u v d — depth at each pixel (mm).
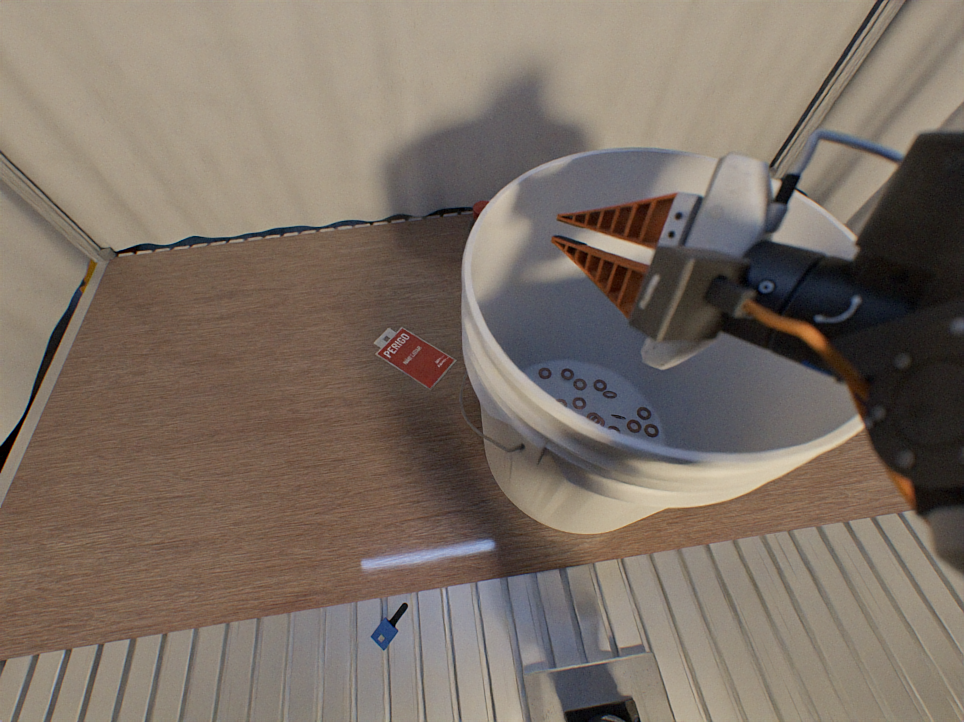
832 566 509
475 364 321
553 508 446
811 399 317
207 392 666
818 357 199
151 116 655
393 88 669
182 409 652
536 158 820
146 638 494
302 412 642
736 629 479
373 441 612
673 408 567
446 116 727
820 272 195
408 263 804
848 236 310
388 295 762
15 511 576
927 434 133
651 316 197
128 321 751
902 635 470
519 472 419
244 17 569
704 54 701
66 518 569
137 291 789
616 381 644
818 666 458
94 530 559
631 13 637
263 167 762
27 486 594
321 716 460
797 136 835
